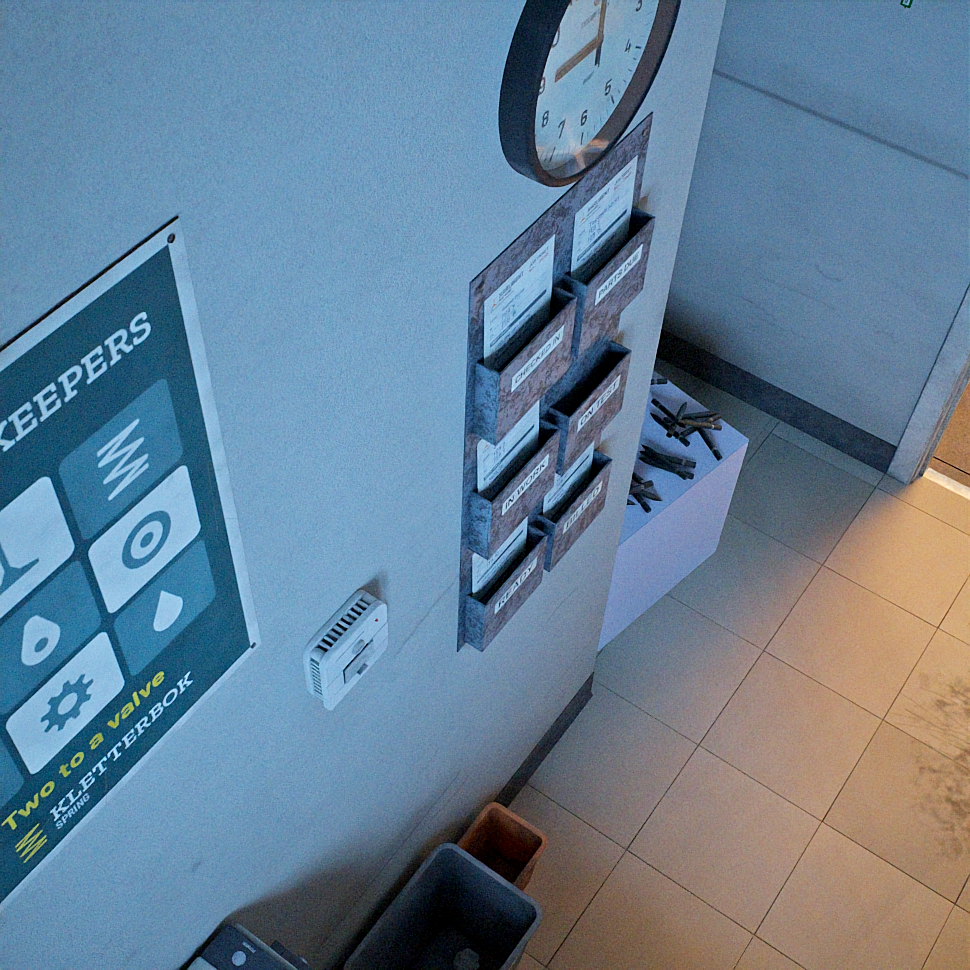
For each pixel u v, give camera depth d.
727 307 3.430
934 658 3.123
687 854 2.812
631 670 3.085
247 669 1.444
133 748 1.307
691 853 2.814
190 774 1.456
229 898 1.749
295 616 1.481
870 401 3.344
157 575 1.182
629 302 1.789
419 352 1.411
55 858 1.292
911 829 2.859
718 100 3.023
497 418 1.593
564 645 2.615
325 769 1.812
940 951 2.698
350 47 1.037
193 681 1.343
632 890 2.761
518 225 1.461
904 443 3.348
